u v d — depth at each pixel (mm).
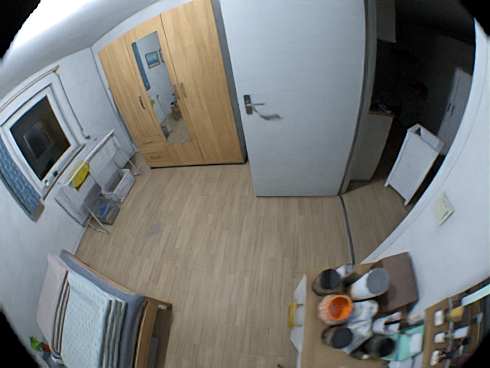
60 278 664
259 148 1431
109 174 2387
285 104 1123
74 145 1656
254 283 1281
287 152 1427
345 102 1028
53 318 391
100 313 557
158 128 1927
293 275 1283
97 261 1462
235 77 1012
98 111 1966
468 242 192
